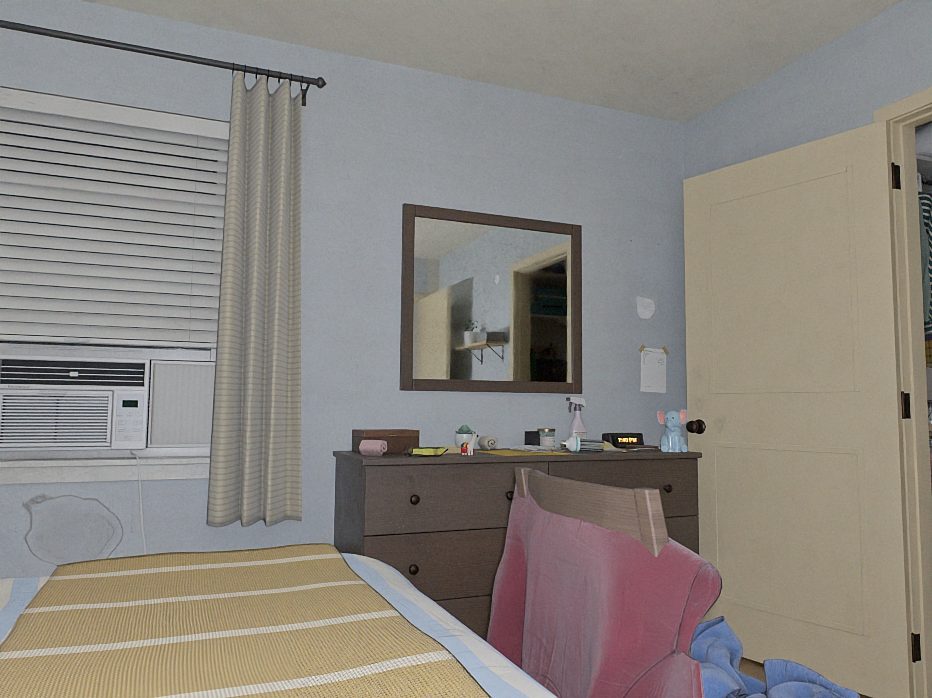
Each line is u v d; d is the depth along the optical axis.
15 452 2.409
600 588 0.994
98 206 2.539
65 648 0.961
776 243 2.766
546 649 1.131
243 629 1.060
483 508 2.457
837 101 2.710
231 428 2.475
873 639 2.406
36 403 2.374
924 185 3.374
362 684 0.845
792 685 1.174
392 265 2.895
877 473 2.426
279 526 2.648
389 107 2.940
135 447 2.453
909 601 2.353
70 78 2.486
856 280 2.515
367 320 2.837
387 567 1.550
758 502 2.765
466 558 2.419
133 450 2.549
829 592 2.531
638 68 2.980
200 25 2.670
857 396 2.492
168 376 2.625
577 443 2.770
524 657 1.175
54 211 2.466
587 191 3.289
